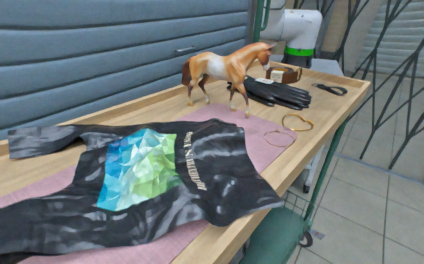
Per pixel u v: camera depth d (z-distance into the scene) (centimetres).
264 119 52.8
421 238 121.6
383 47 324.3
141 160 35.3
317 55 336.4
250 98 63.4
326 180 152.3
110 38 79.7
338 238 117.4
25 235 23.7
